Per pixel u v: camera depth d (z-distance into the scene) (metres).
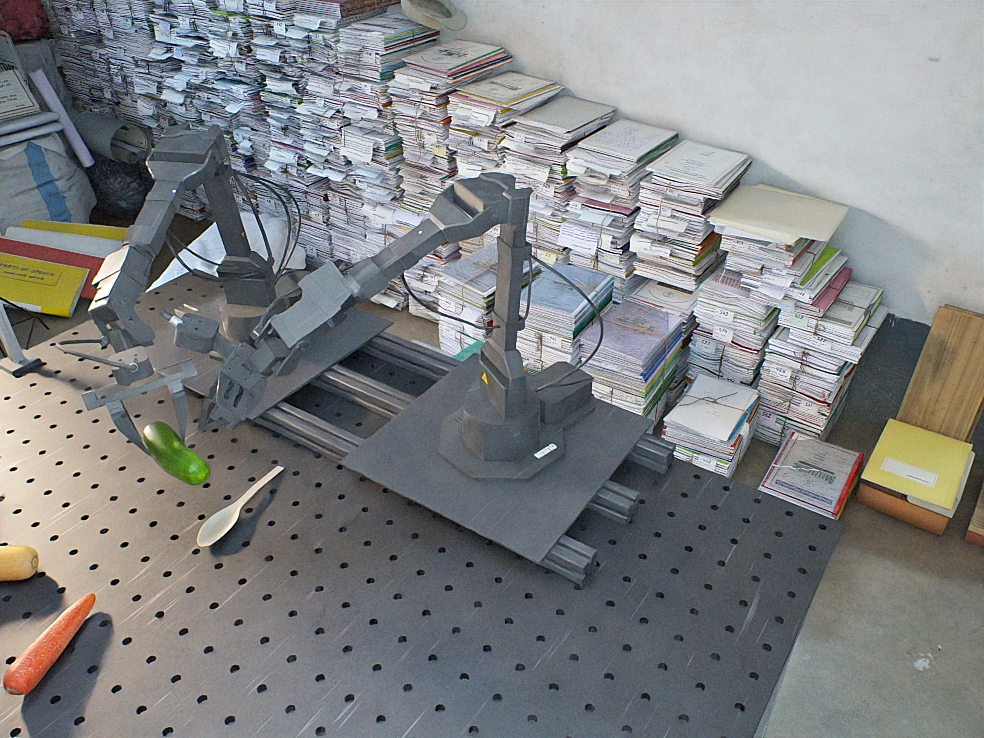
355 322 1.635
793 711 1.879
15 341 1.569
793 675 1.957
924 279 2.427
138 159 4.243
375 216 3.235
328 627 1.080
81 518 1.254
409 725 0.963
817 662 1.986
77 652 1.052
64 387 1.538
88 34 4.108
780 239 2.246
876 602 2.133
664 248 2.493
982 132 2.154
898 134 2.280
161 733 0.958
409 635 1.068
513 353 1.201
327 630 1.076
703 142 2.642
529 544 1.137
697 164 2.472
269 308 1.060
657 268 2.600
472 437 1.268
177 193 1.218
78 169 3.970
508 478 1.238
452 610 1.101
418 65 2.808
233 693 1.001
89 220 4.184
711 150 2.572
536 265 2.797
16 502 1.282
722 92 2.526
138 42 3.681
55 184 3.791
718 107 2.556
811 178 2.486
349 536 1.215
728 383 2.606
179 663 1.037
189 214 4.193
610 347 2.431
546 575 1.150
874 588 2.172
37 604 1.116
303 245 3.704
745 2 2.358
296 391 1.520
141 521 1.245
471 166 2.823
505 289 1.153
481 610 1.101
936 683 1.935
